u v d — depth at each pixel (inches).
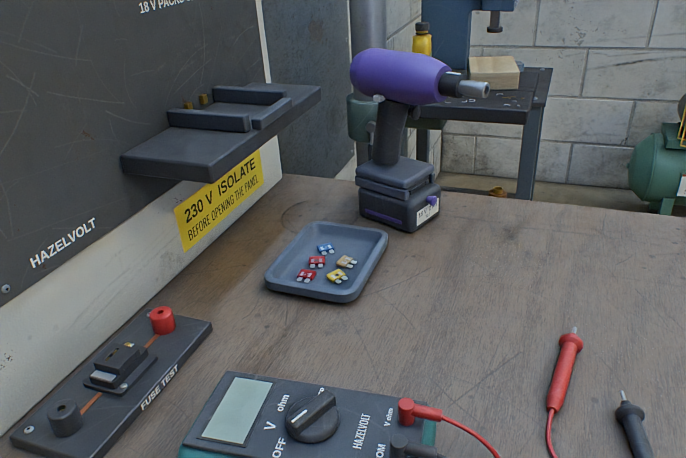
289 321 22.27
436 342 20.74
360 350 20.58
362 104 44.19
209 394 19.10
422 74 23.90
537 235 26.93
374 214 28.55
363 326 21.75
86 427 17.58
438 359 19.96
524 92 40.40
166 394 19.22
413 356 20.16
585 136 102.41
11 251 17.25
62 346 19.77
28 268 17.90
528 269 24.51
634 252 25.23
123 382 18.93
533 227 27.61
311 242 27.26
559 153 105.57
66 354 19.99
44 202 18.13
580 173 105.99
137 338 21.16
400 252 26.26
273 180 33.18
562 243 26.20
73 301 19.96
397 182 26.73
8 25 16.23
